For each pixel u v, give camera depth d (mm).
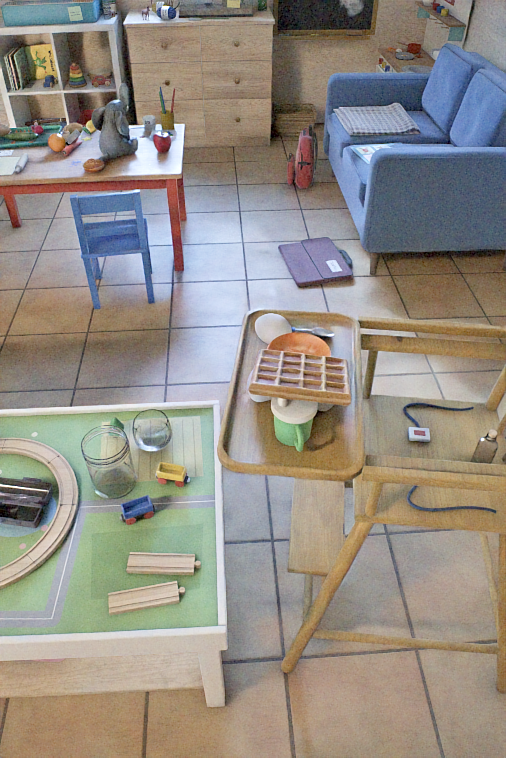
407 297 2626
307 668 1446
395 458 998
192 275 2755
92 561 1163
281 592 1597
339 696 1396
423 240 2587
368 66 4021
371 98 3203
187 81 3594
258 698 1393
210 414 1462
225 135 3842
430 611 1553
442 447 1225
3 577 1122
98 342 2391
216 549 1175
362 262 2841
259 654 1472
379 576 1631
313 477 955
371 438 1244
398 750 1306
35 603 1096
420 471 945
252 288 2676
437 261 2852
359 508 1114
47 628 1060
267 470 956
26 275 2761
